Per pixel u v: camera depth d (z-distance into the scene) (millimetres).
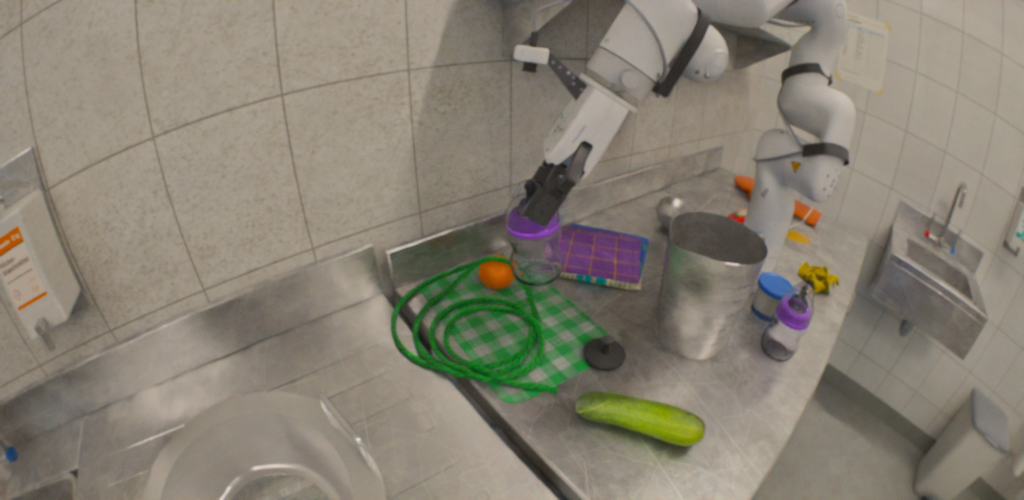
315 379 527
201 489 319
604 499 385
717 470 398
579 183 923
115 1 234
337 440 363
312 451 387
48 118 229
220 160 446
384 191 638
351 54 497
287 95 468
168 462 296
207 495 323
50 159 253
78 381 356
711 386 512
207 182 445
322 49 467
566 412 492
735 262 566
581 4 685
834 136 458
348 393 510
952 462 664
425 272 735
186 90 369
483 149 720
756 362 542
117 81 292
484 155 727
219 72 389
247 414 376
